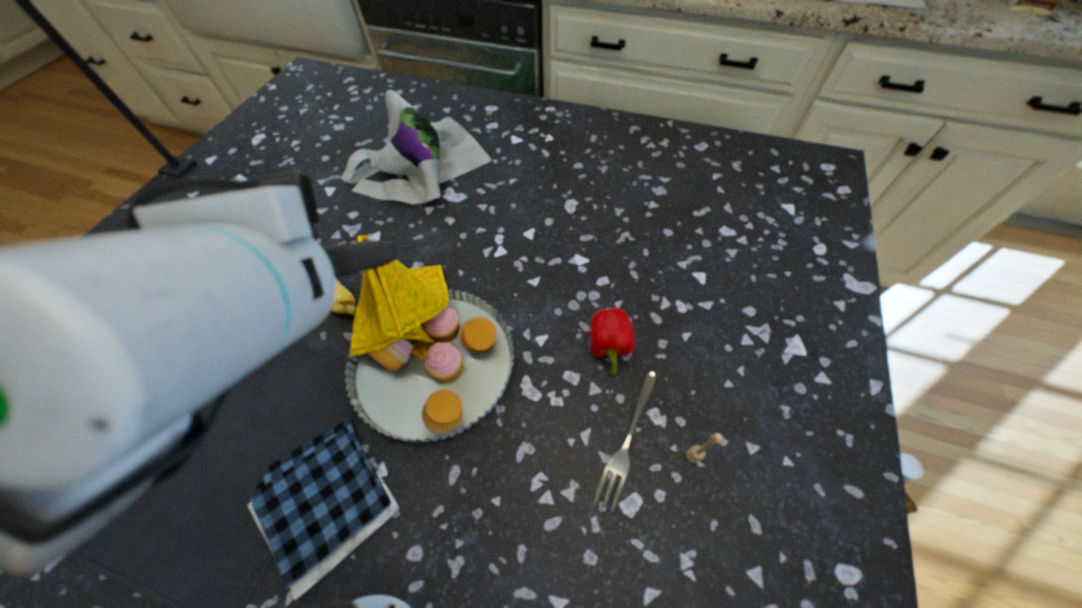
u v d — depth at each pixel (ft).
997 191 3.761
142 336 0.543
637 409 2.103
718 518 1.851
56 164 7.185
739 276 2.551
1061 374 4.708
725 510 1.867
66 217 6.480
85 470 0.534
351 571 1.779
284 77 3.909
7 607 1.742
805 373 2.204
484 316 2.439
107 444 0.524
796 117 3.833
